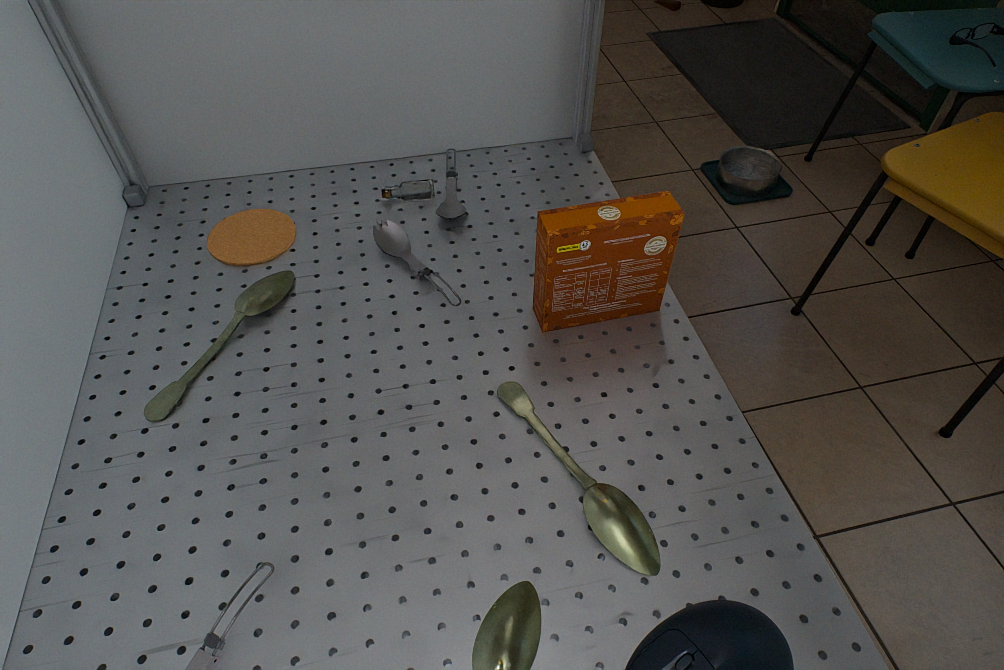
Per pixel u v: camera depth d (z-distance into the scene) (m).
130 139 0.794
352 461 0.574
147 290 0.717
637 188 2.038
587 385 0.631
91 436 0.592
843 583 1.219
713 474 0.566
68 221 0.659
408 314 0.694
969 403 1.361
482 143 0.900
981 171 1.303
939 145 1.366
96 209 0.726
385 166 0.877
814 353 1.588
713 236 1.883
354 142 0.859
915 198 1.282
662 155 2.159
